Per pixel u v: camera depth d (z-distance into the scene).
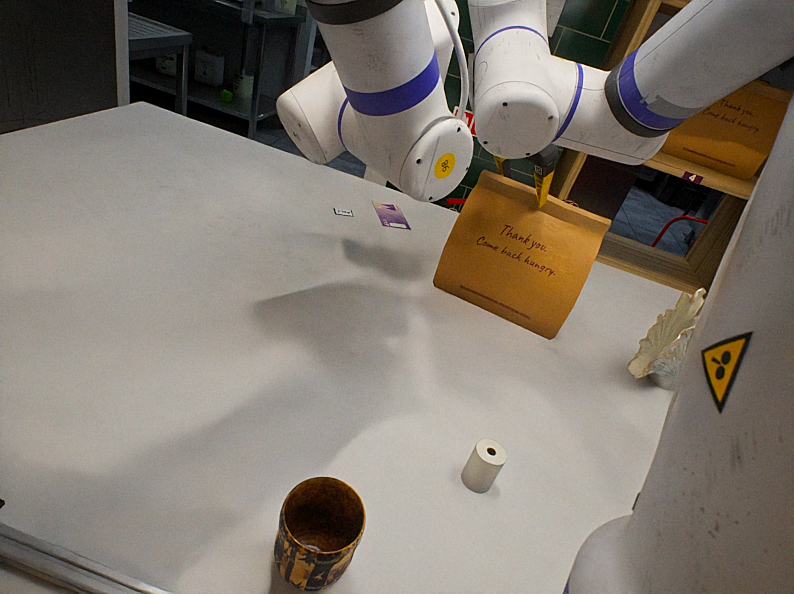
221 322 0.768
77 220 0.885
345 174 1.403
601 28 1.324
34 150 1.046
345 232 1.119
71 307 0.710
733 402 0.152
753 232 0.164
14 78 1.312
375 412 0.701
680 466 0.169
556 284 0.923
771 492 0.137
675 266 1.728
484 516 0.610
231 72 4.257
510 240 0.929
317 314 0.848
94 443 0.552
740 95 1.380
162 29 2.314
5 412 0.554
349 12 0.406
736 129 1.379
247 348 0.737
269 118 4.385
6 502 0.480
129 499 0.513
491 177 0.946
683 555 0.159
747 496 0.143
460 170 0.572
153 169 1.119
